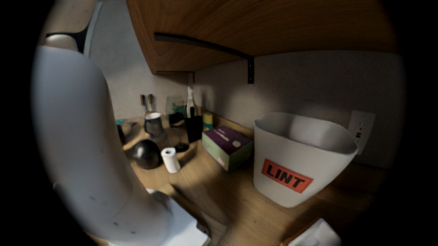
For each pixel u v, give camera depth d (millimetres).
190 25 125
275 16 90
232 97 435
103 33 311
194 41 181
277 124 217
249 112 364
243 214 104
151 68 448
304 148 81
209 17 108
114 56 434
